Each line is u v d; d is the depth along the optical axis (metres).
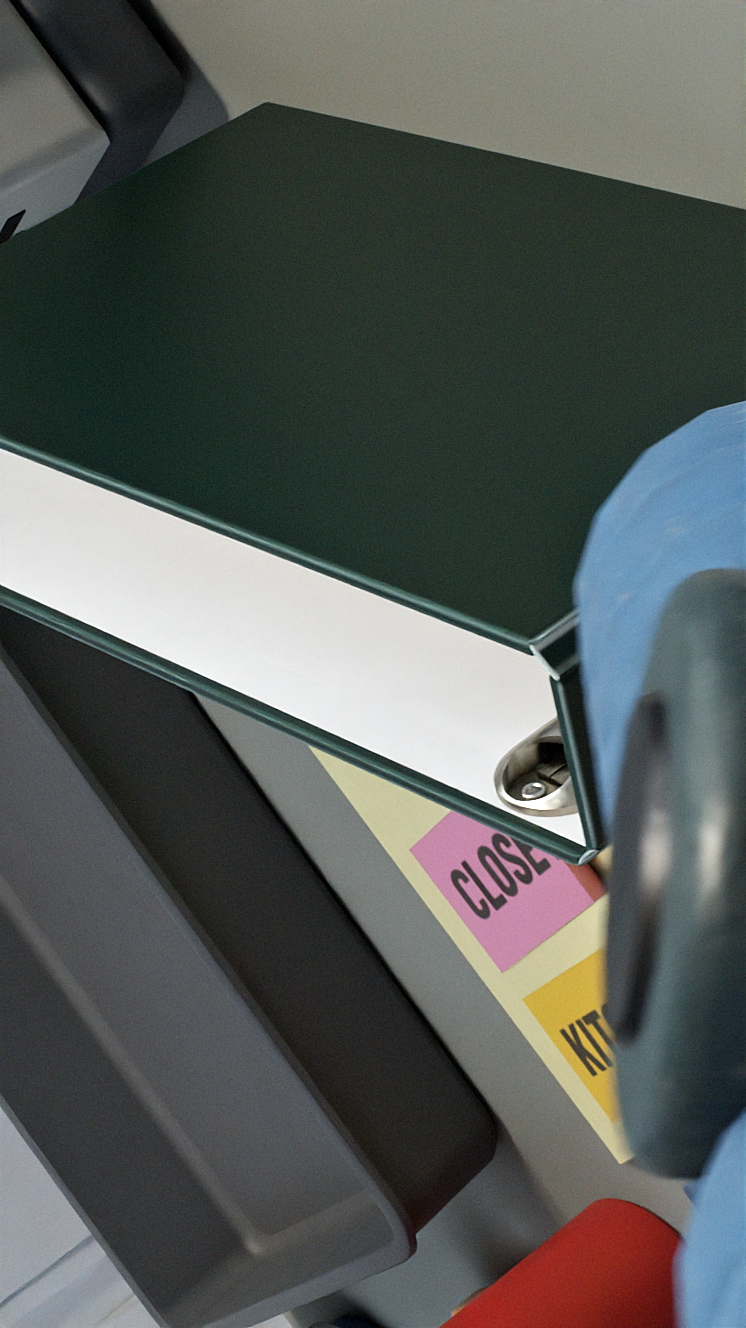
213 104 0.782
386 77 0.720
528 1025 0.899
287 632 0.631
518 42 0.676
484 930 0.889
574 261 0.644
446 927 0.907
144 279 0.685
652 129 0.657
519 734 0.580
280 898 0.943
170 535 0.677
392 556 0.555
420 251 0.665
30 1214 1.345
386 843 0.908
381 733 0.591
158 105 0.767
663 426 0.574
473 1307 0.891
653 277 0.629
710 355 0.594
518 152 0.697
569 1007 0.875
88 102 0.762
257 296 0.664
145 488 0.599
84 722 0.937
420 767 0.578
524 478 0.569
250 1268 1.133
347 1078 0.930
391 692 0.603
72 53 0.761
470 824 0.864
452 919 0.901
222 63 0.769
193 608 0.647
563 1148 0.928
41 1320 1.344
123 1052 1.143
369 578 0.550
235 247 0.689
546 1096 0.919
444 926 0.907
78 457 0.617
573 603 0.528
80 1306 1.353
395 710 0.597
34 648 0.939
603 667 0.101
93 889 1.088
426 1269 1.049
